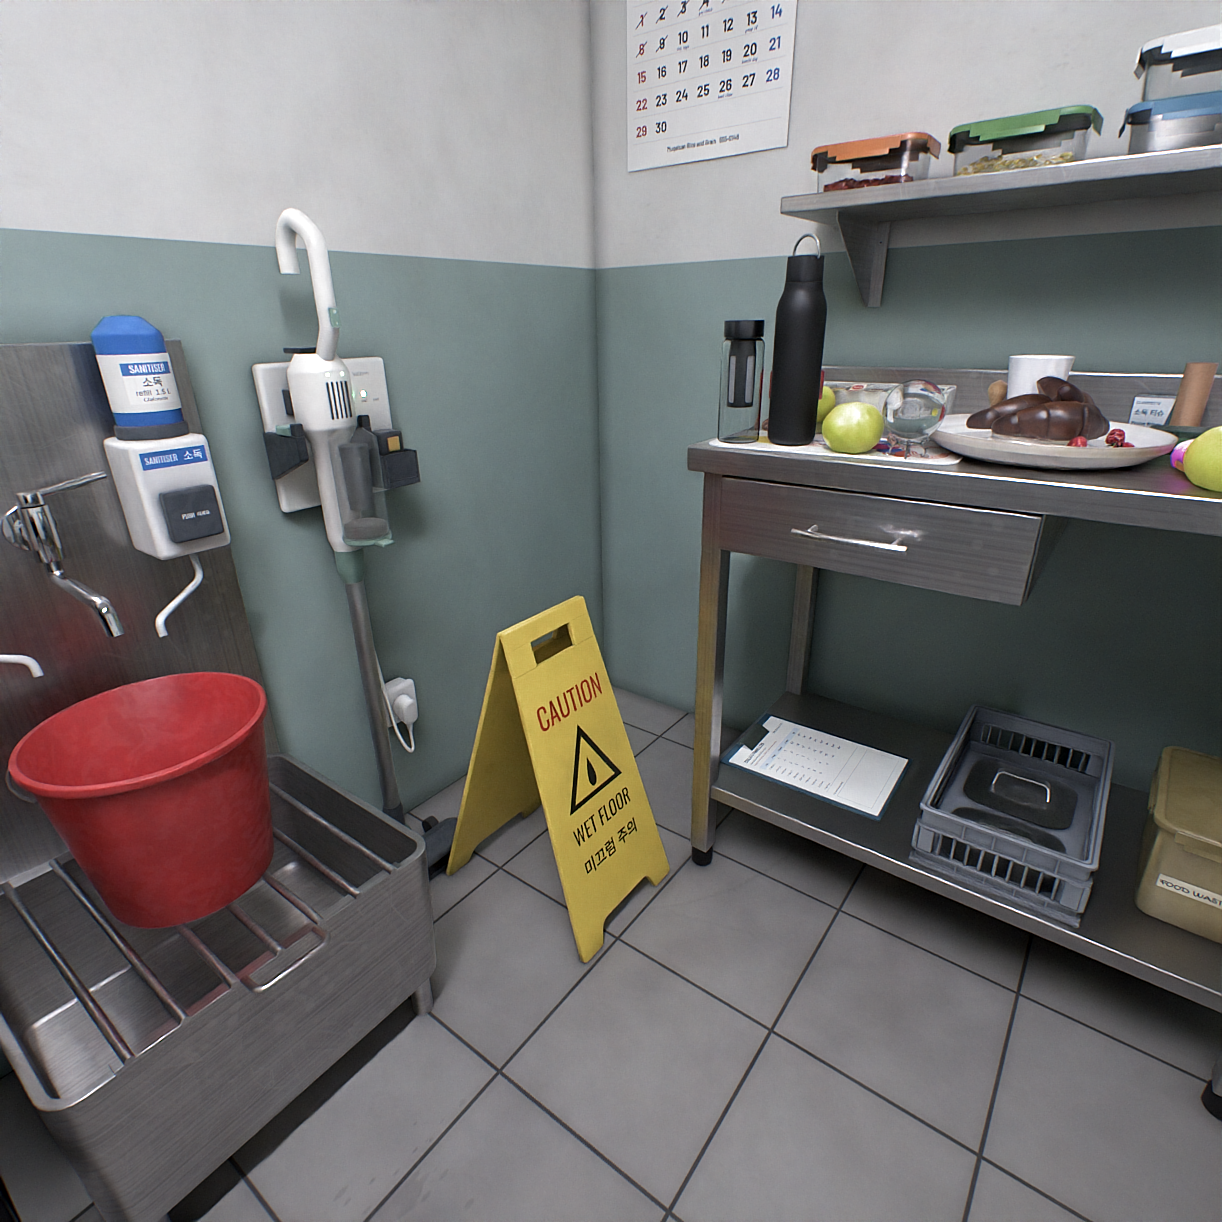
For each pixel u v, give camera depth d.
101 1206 0.759
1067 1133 0.949
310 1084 1.027
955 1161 0.920
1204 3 0.973
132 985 1.076
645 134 1.508
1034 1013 1.112
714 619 1.202
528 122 1.432
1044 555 0.982
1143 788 1.339
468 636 1.625
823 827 1.230
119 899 0.840
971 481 0.871
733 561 1.726
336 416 1.078
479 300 1.433
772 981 1.173
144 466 0.904
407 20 1.181
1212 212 1.034
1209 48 0.865
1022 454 0.856
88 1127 0.705
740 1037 1.083
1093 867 0.982
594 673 1.264
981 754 1.411
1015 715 1.355
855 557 0.999
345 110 1.132
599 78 1.533
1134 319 1.126
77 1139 0.704
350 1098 1.007
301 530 1.233
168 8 0.919
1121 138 1.067
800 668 1.635
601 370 1.779
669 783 1.677
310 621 1.287
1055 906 1.033
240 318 1.075
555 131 1.495
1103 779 1.166
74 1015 1.030
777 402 1.034
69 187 0.879
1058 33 1.072
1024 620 1.370
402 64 1.191
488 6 1.298
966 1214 0.865
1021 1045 1.064
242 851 0.893
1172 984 0.950
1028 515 0.852
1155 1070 1.025
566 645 1.305
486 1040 1.085
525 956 1.227
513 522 1.661
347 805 1.131
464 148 1.325
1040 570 0.985
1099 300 1.145
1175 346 1.107
